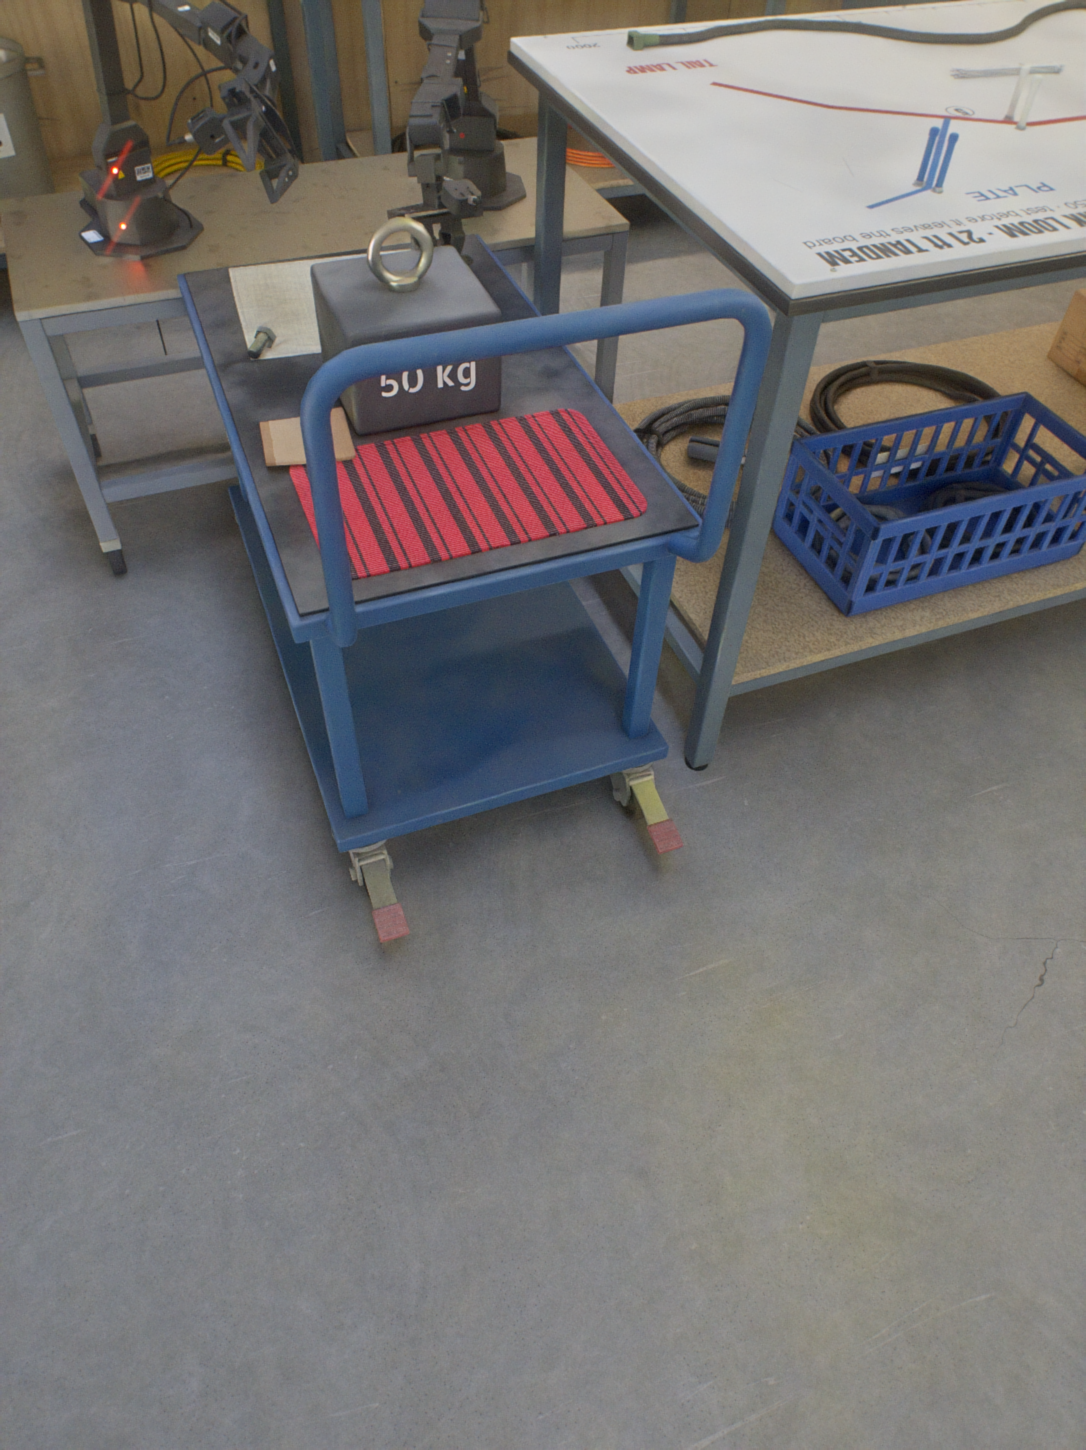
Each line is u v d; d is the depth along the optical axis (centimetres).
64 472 232.3
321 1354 119.5
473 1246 127.7
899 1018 149.9
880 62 160.3
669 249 319.2
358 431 138.9
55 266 177.8
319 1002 148.7
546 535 126.3
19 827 167.5
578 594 210.0
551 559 124.5
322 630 117.5
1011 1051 147.0
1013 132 141.3
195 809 171.0
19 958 151.9
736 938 157.9
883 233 117.9
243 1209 129.8
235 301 164.4
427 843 167.8
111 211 178.7
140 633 198.4
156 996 148.6
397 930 148.4
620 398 260.5
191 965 152.0
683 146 134.0
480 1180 133.0
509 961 154.1
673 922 159.4
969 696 194.0
